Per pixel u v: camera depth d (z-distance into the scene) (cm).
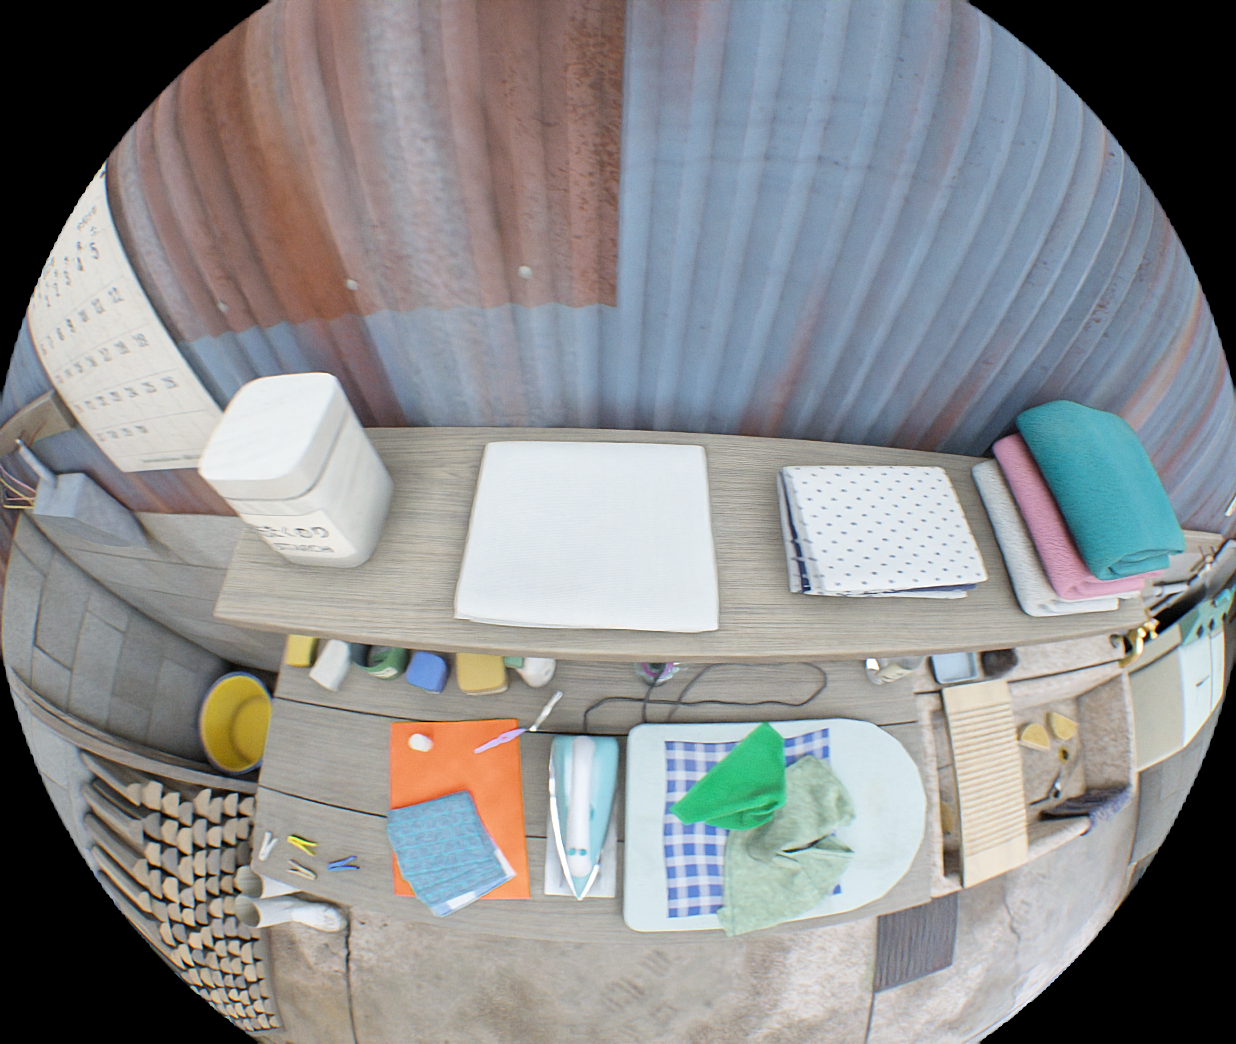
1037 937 99.7
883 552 33.3
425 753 79.1
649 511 36.9
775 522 37.9
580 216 26.5
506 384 39.0
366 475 33.5
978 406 38.5
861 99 18.4
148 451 43.8
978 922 113.0
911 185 22.9
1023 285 27.0
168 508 56.2
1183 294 18.6
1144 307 23.6
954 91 16.2
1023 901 113.1
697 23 15.9
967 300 28.7
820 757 77.7
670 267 29.4
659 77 19.4
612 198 25.6
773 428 43.7
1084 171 16.3
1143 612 33.5
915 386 36.8
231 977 71.6
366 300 31.2
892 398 39.0
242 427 26.5
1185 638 76.9
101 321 26.4
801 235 27.3
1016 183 20.0
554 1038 100.6
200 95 13.4
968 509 39.3
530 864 70.6
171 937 54.8
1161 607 86.7
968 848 74.0
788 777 75.6
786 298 31.5
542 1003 108.0
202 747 127.3
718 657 32.8
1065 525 29.8
